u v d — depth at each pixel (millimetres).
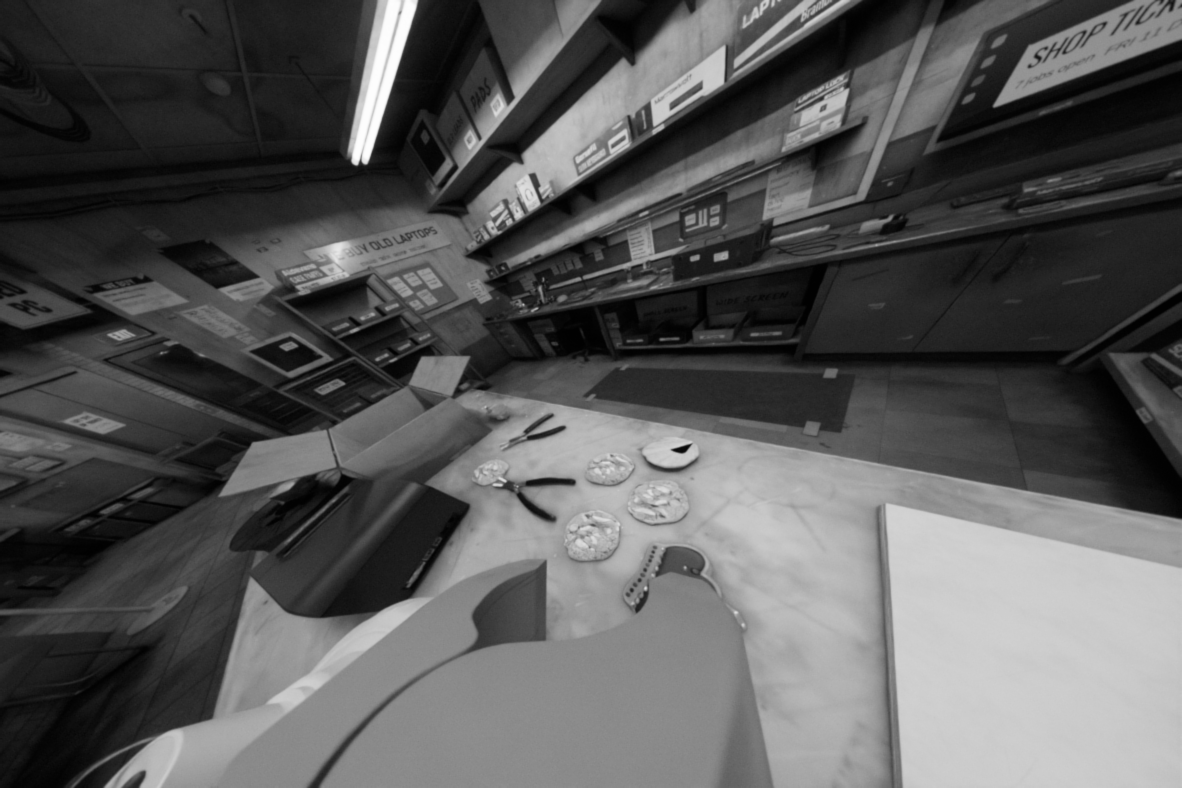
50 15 830
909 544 169
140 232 1501
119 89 1076
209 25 1000
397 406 600
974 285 952
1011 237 829
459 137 1701
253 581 383
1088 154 904
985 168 1028
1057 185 765
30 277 1477
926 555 162
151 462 3146
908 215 1134
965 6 822
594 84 1375
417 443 411
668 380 1866
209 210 1634
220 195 1645
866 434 1045
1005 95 834
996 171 1012
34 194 1272
